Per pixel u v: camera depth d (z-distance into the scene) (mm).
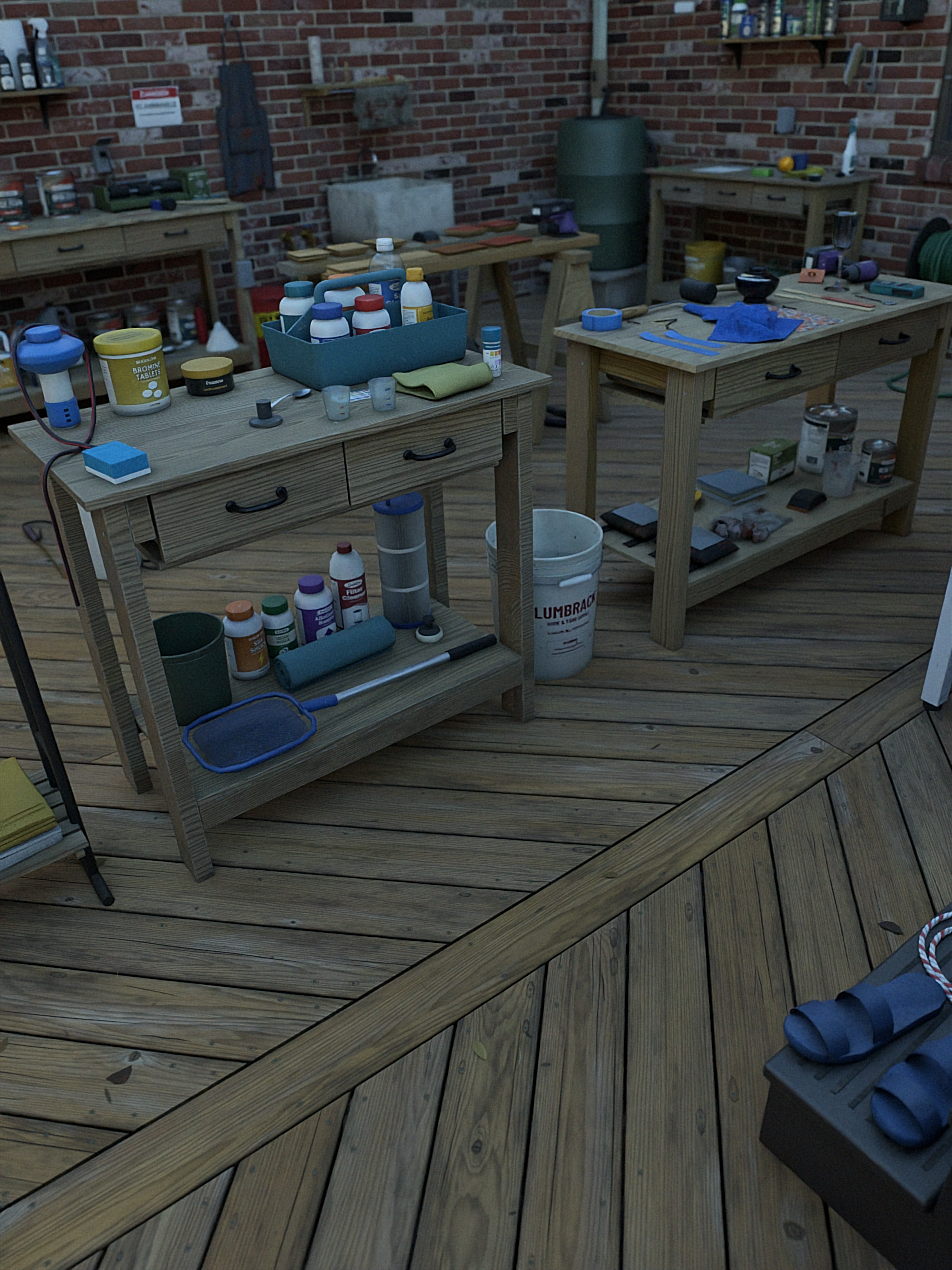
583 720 2383
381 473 1824
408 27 5371
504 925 1824
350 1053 1597
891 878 1883
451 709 2194
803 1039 1342
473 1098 1518
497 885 1913
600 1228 1336
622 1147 1450
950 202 4674
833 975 1691
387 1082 1549
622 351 2358
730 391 2339
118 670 2042
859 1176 1268
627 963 1765
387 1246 1327
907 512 3129
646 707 2411
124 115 4692
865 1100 1290
